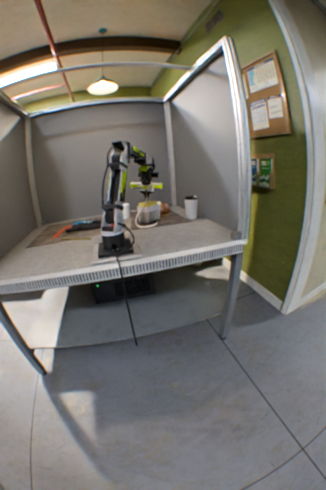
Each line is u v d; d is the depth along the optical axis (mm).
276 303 1247
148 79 2839
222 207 985
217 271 1906
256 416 537
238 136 664
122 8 835
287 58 570
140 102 1313
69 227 1236
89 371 894
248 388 705
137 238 921
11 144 904
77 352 1028
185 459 400
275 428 437
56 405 639
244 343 1010
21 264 712
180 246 789
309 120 672
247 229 798
